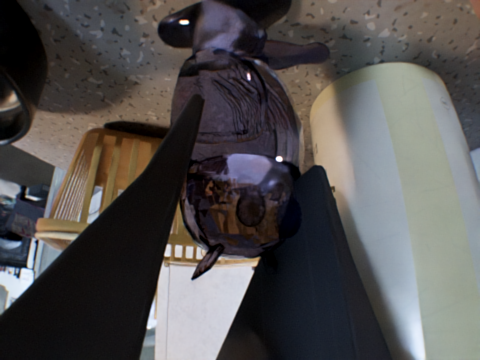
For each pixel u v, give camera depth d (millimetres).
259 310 77
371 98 119
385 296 93
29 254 3920
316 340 57
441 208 94
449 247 89
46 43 113
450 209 94
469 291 83
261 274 83
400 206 100
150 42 118
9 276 3574
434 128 106
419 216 96
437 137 105
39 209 2628
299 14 104
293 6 100
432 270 88
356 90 125
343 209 118
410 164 103
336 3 98
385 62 125
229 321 352
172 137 51
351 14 102
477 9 75
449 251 88
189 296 381
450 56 117
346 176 120
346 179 120
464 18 96
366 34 111
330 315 57
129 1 97
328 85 145
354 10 100
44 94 148
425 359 79
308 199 78
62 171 2064
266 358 68
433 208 95
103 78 139
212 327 356
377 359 51
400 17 100
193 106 60
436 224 93
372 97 119
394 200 102
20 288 3710
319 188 75
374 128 115
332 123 134
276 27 111
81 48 118
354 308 55
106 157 224
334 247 64
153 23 108
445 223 92
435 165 100
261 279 82
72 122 178
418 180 100
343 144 125
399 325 87
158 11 102
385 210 103
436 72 128
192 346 354
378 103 117
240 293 361
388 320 90
